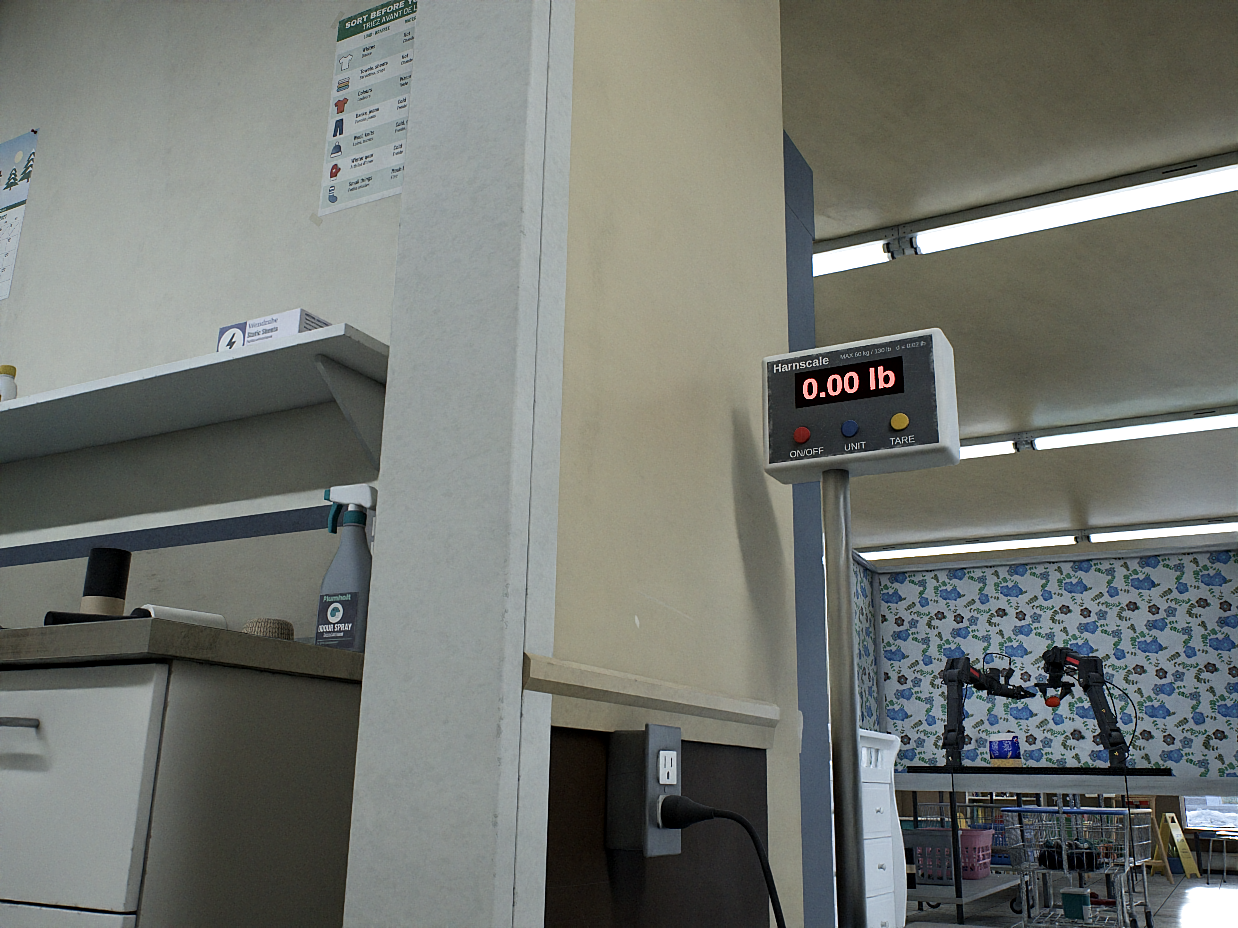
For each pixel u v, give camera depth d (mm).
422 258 1028
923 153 3536
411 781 886
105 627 1166
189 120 2296
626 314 1167
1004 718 5338
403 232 1049
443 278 1009
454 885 843
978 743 5361
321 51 2144
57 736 1198
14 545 2215
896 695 5592
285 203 2080
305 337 1637
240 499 1935
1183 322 4751
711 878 1189
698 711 1174
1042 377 5407
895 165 3606
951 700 4685
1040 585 5420
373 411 1766
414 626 924
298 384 1806
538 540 939
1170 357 5131
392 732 907
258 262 2075
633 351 1171
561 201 1045
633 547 1119
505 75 1037
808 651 1895
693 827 1165
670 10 1377
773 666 1425
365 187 1983
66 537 2142
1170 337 4909
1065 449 6522
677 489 1229
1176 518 8076
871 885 3797
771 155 1667
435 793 872
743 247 1511
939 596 5623
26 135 2595
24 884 1164
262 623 1626
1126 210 3681
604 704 1006
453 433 957
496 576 897
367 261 1934
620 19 1241
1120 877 5565
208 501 1974
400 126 1980
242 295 2073
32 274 2433
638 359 1180
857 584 5483
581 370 1066
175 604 1947
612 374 1122
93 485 2143
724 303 1423
